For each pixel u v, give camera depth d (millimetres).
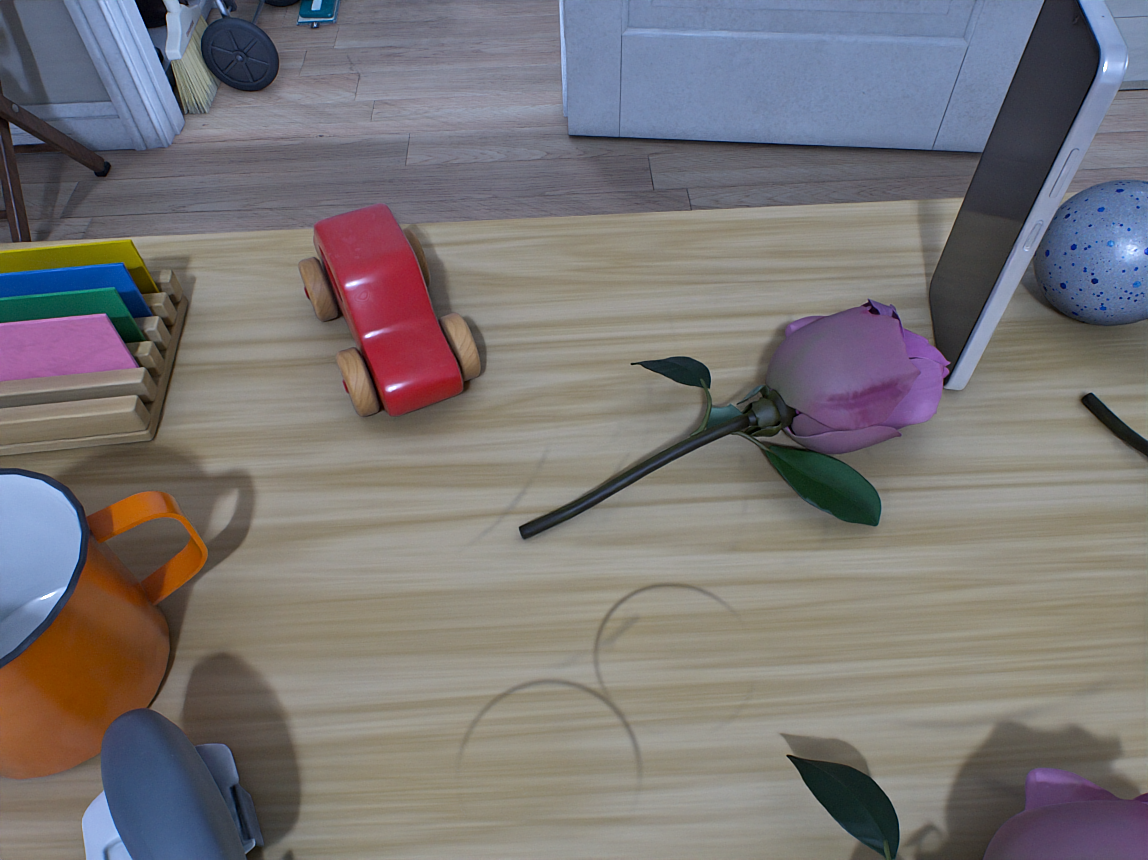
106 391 393
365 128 1905
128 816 237
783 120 1766
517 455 388
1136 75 1964
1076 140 295
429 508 371
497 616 337
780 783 295
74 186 1793
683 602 339
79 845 288
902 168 1760
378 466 386
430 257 477
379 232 394
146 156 1857
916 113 1721
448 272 469
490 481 379
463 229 492
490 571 350
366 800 295
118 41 1690
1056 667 319
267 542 362
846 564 348
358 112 1948
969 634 328
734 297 450
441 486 378
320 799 295
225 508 373
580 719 311
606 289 457
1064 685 314
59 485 285
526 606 340
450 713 313
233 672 325
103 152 1871
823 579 344
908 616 333
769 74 1692
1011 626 329
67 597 259
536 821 289
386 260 383
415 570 351
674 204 1703
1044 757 298
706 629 332
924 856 279
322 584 348
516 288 459
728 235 483
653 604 339
